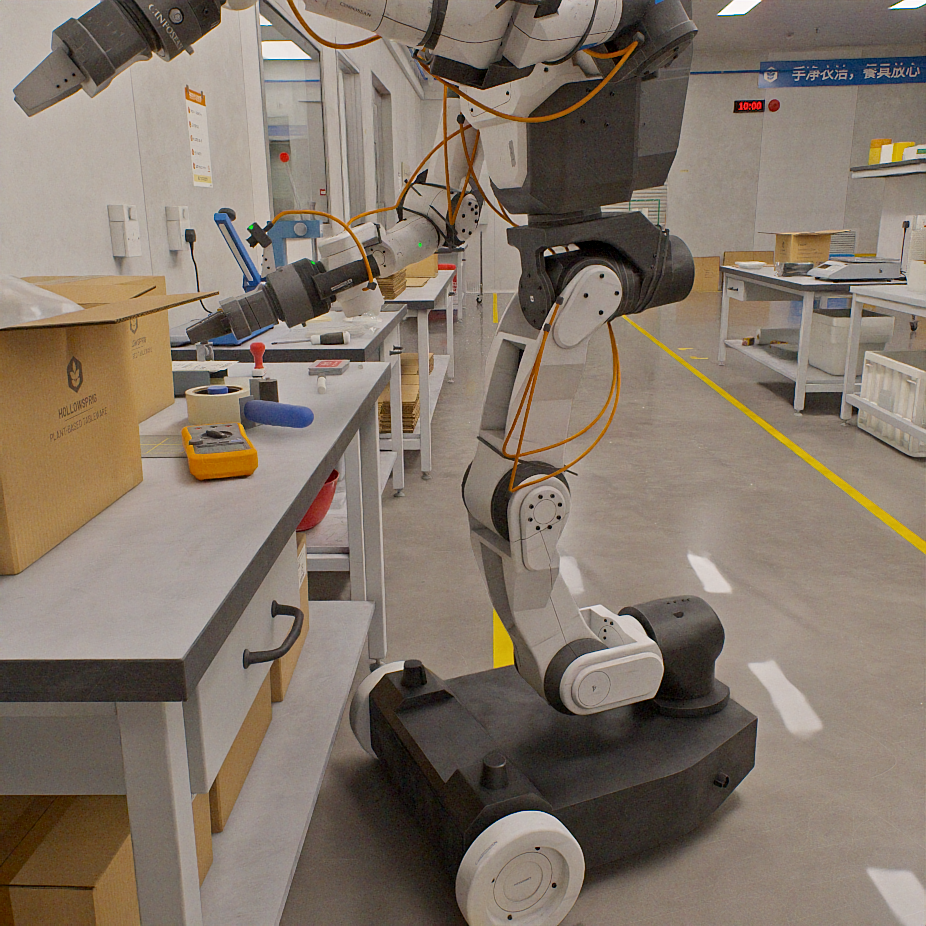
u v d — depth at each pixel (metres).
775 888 1.506
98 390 1.026
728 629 2.426
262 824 1.382
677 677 1.681
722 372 6.296
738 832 1.639
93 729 0.841
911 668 2.216
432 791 1.483
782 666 2.228
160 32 0.880
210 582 0.836
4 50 1.856
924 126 12.299
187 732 0.838
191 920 0.805
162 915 0.789
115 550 0.921
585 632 1.600
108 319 0.801
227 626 0.805
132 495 1.103
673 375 6.209
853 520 3.266
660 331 8.513
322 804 1.728
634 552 2.982
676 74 1.361
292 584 1.208
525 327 1.544
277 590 1.124
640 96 1.319
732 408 5.142
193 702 0.830
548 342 1.399
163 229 2.716
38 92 0.855
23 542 0.868
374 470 2.086
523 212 1.444
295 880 1.535
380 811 1.705
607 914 1.453
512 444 1.449
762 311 10.052
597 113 1.301
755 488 3.654
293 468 1.212
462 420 4.935
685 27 1.134
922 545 3.017
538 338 1.402
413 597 2.652
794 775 1.802
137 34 0.869
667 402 5.330
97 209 2.269
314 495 1.194
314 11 0.950
